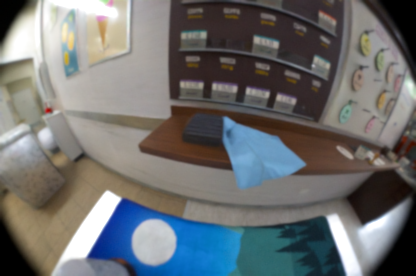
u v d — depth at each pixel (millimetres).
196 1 210
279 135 374
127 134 643
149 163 764
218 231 258
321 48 199
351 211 476
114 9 226
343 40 143
